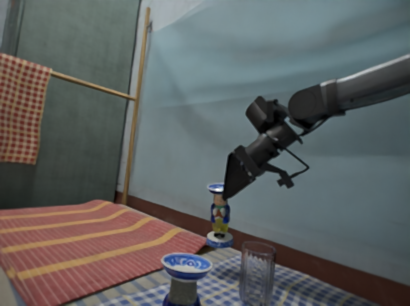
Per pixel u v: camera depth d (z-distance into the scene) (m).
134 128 1.285
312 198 0.659
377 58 0.595
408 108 0.542
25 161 0.925
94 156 1.299
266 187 0.758
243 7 0.916
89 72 1.266
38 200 1.112
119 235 0.714
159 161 1.165
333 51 0.669
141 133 1.310
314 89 0.447
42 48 1.106
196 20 1.103
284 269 0.605
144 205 1.207
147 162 1.236
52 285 0.413
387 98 0.364
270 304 0.440
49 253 0.538
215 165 0.916
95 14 1.281
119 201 1.384
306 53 0.722
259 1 0.868
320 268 0.625
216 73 0.972
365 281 0.557
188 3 1.161
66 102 1.188
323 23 0.698
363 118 0.600
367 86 0.382
